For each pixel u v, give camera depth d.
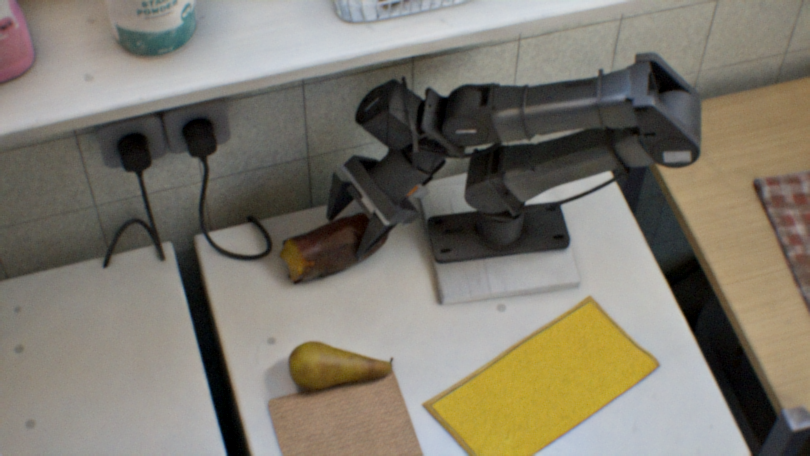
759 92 1.995
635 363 1.711
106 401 1.675
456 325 1.751
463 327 1.750
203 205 1.762
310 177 1.890
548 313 1.764
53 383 1.689
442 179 1.897
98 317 1.750
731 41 1.927
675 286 2.474
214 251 1.817
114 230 1.852
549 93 1.581
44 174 1.717
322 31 1.443
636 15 1.818
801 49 1.995
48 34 1.437
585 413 1.671
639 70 1.546
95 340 1.729
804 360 1.712
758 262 1.806
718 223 1.845
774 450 1.717
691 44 1.905
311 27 1.446
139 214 1.841
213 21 1.450
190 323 1.748
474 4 1.471
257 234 1.835
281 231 1.838
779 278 1.790
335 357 1.659
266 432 1.653
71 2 1.467
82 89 1.389
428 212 1.841
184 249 1.935
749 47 1.952
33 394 1.678
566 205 1.872
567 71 1.872
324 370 1.650
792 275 1.791
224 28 1.444
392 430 1.653
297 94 1.743
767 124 1.956
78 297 1.768
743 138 1.939
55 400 1.674
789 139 1.940
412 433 1.651
